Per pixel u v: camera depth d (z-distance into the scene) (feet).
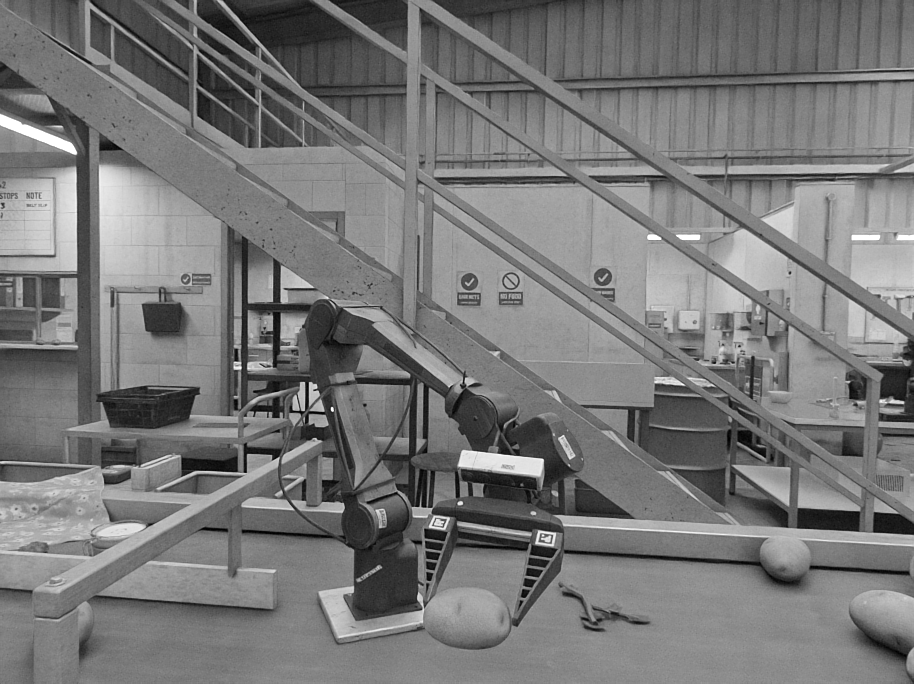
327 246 7.638
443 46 27.835
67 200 15.335
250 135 29.209
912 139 25.700
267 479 3.048
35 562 2.909
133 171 15.087
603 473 7.340
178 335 15.125
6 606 2.778
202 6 27.656
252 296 29.251
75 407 15.550
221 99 29.228
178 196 14.971
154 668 2.306
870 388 9.207
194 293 15.027
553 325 16.579
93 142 10.633
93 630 2.579
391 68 28.168
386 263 14.608
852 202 15.529
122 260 15.222
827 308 15.709
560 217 16.434
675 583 3.175
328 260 7.644
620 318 7.124
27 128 12.996
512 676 2.300
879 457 19.991
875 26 25.690
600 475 7.345
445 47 27.826
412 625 2.625
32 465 4.777
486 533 2.109
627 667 2.376
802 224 15.697
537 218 16.510
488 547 3.695
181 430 8.974
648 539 3.526
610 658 2.439
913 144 25.704
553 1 26.835
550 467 2.180
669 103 26.741
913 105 25.640
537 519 2.042
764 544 3.289
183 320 15.092
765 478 13.670
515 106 27.555
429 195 9.879
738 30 26.277
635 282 16.267
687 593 3.057
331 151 14.455
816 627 2.729
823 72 25.913
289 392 9.632
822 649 2.540
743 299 22.159
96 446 10.900
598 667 2.372
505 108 27.703
